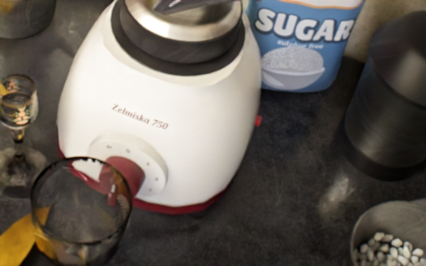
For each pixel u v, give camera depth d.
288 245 0.676
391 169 0.730
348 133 0.758
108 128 0.627
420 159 0.728
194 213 0.687
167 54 0.600
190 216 0.691
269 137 0.777
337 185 0.736
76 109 0.648
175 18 0.585
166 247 0.663
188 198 0.653
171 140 0.612
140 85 0.608
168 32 0.590
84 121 0.640
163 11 0.489
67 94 0.666
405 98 0.652
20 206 0.679
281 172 0.743
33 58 0.827
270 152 0.762
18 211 0.674
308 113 0.809
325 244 0.680
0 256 0.630
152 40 0.596
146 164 0.619
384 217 0.652
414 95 0.647
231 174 0.671
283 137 0.779
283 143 0.773
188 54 0.597
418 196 0.733
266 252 0.668
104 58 0.624
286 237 0.683
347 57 0.888
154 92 0.605
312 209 0.711
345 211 0.712
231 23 0.607
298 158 0.759
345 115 0.778
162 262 0.650
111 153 0.629
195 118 0.606
